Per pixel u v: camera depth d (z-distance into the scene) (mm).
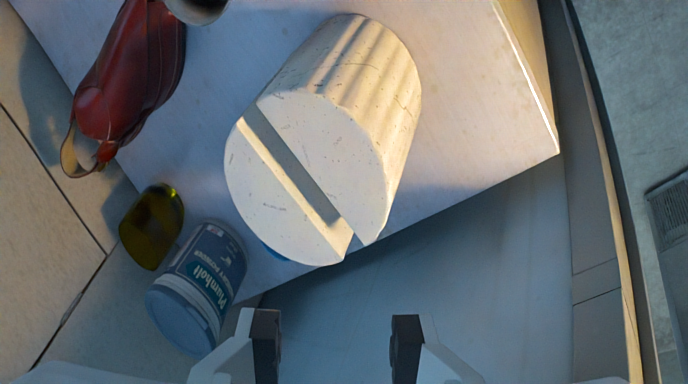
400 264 546
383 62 337
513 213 454
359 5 368
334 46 327
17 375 423
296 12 391
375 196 311
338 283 623
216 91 473
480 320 389
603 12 1042
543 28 699
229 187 358
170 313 516
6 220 457
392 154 312
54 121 543
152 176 598
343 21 364
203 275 527
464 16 342
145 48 398
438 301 449
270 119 306
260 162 331
